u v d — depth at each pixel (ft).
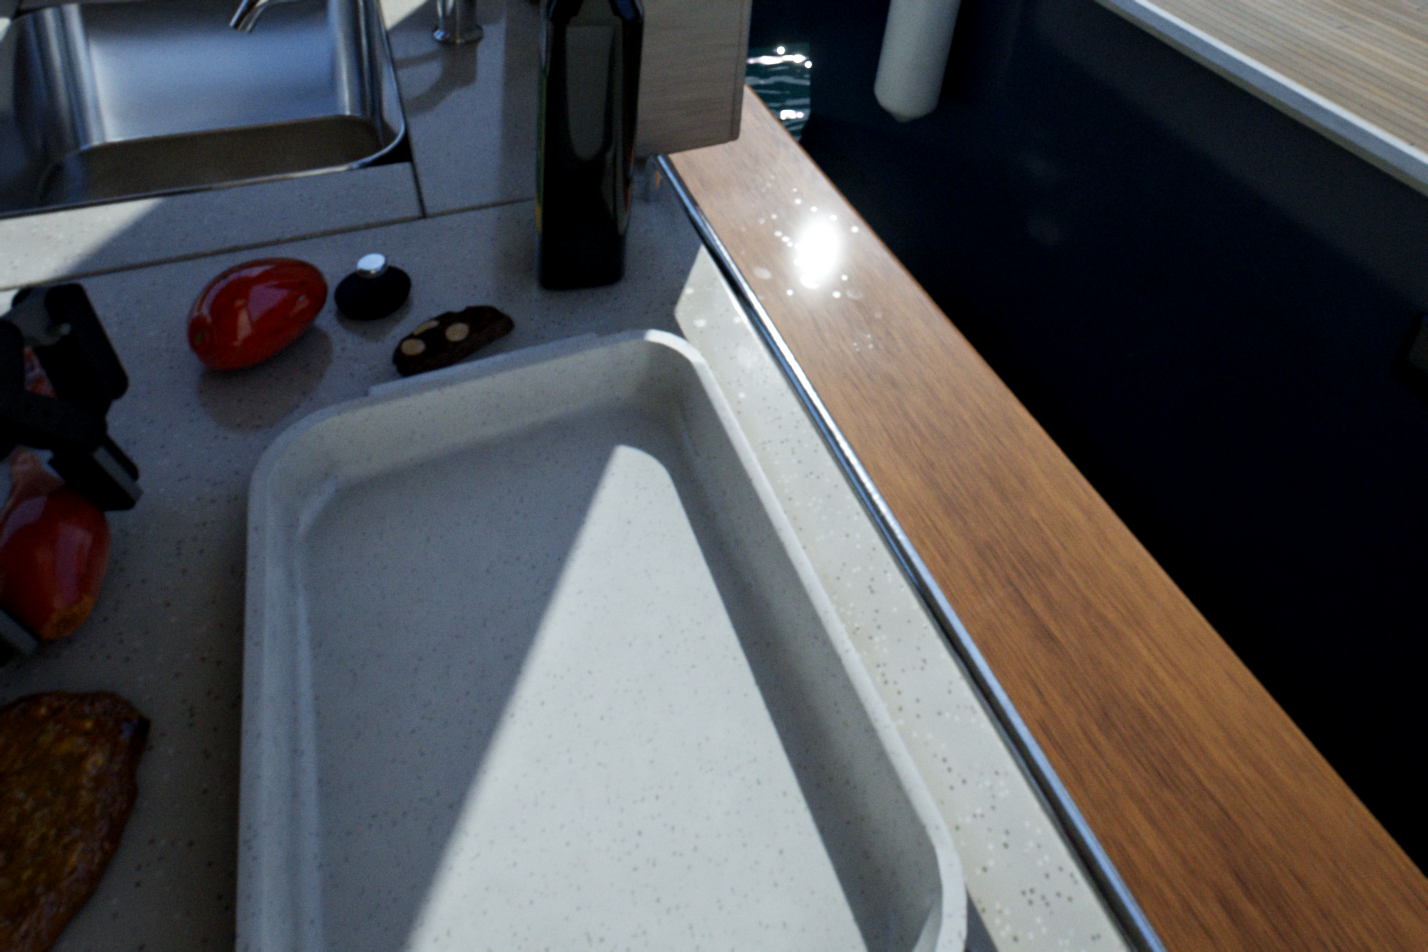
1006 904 1.117
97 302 1.771
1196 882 1.434
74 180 2.824
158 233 1.962
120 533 1.378
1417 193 6.047
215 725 1.174
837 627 1.265
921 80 10.224
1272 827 1.517
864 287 2.604
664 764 1.185
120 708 1.154
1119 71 8.302
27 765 1.084
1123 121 8.302
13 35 2.652
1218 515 8.000
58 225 1.944
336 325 1.799
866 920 1.071
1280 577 7.490
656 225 2.215
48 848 1.019
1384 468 6.394
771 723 1.245
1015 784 1.236
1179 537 8.557
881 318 2.497
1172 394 8.189
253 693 1.099
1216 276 7.516
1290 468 7.125
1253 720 1.668
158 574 1.332
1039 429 2.224
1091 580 1.876
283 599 1.261
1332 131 6.424
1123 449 9.038
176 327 1.742
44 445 1.282
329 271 1.929
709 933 1.041
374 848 1.070
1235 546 7.893
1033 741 1.136
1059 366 9.771
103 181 2.838
